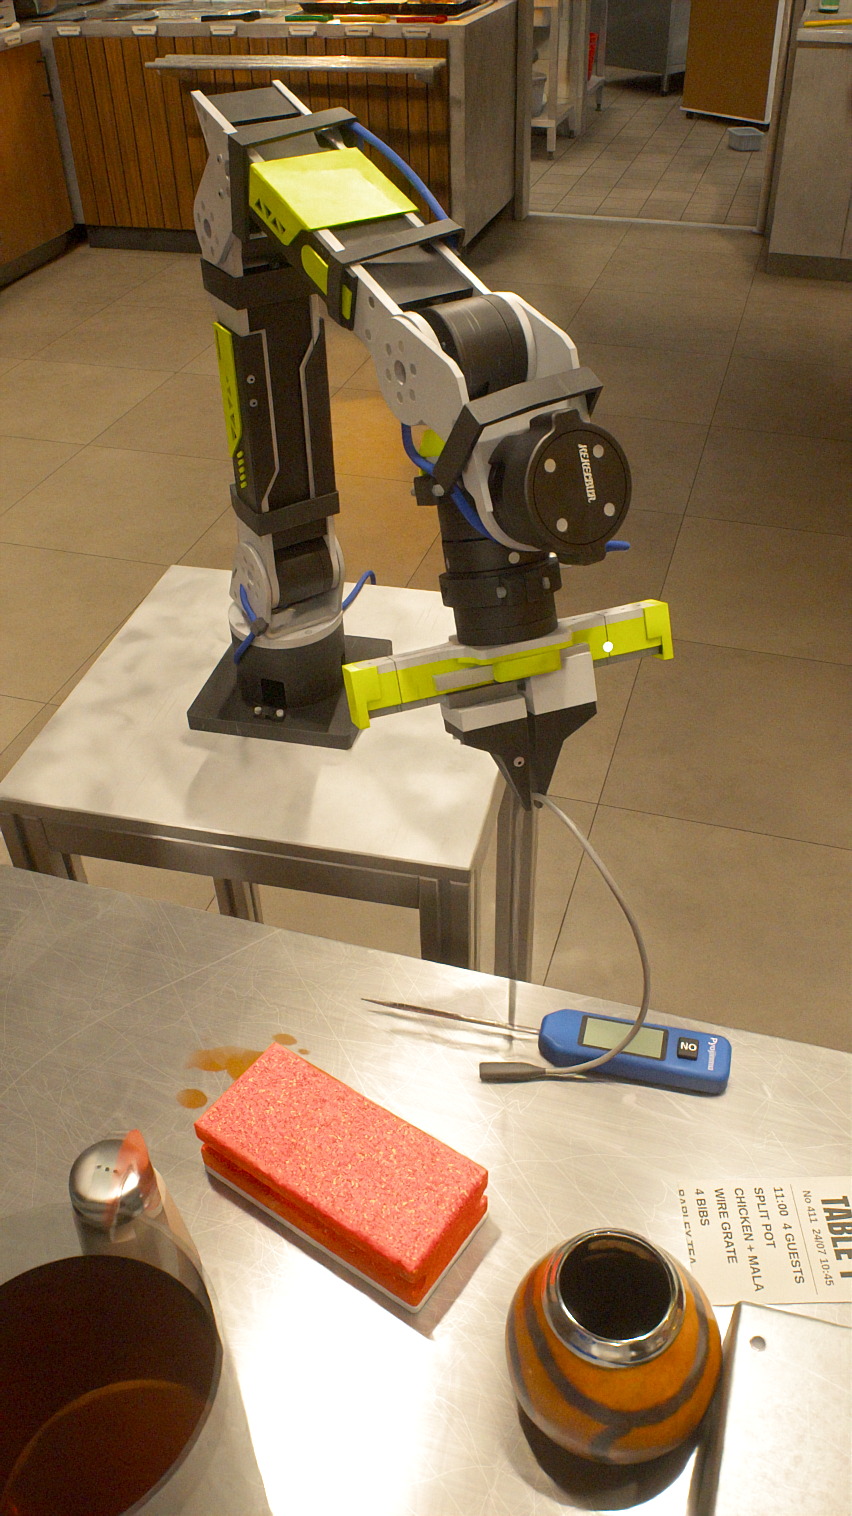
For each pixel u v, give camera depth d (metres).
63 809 0.919
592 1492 0.533
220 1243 0.634
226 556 3.025
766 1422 0.494
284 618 0.959
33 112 4.734
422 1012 0.742
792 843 2.157
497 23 4.656
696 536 3.051
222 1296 0.610
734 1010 1.865
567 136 6.798
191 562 3.006
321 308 4.502
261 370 0.800
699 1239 0.627
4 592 2.916
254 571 0.908
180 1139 0.684
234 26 4.473
